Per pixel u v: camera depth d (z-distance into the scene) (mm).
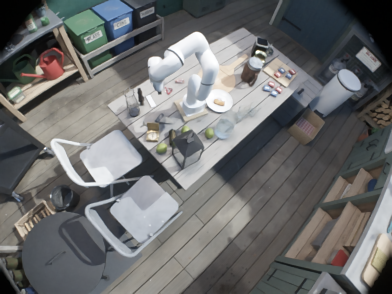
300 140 2201
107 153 1458
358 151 2030
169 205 1373
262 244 1778
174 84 1401
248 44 1656
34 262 1119
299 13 2564
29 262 1120
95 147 1464
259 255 1740
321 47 2670
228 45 1619
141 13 2045
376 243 965
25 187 1721
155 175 1902
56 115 2015
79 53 1943
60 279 1106
